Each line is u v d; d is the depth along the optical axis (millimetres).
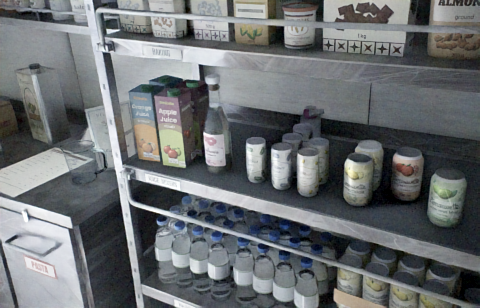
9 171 1734
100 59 1285
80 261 1581
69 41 1970
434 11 913
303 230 1419
